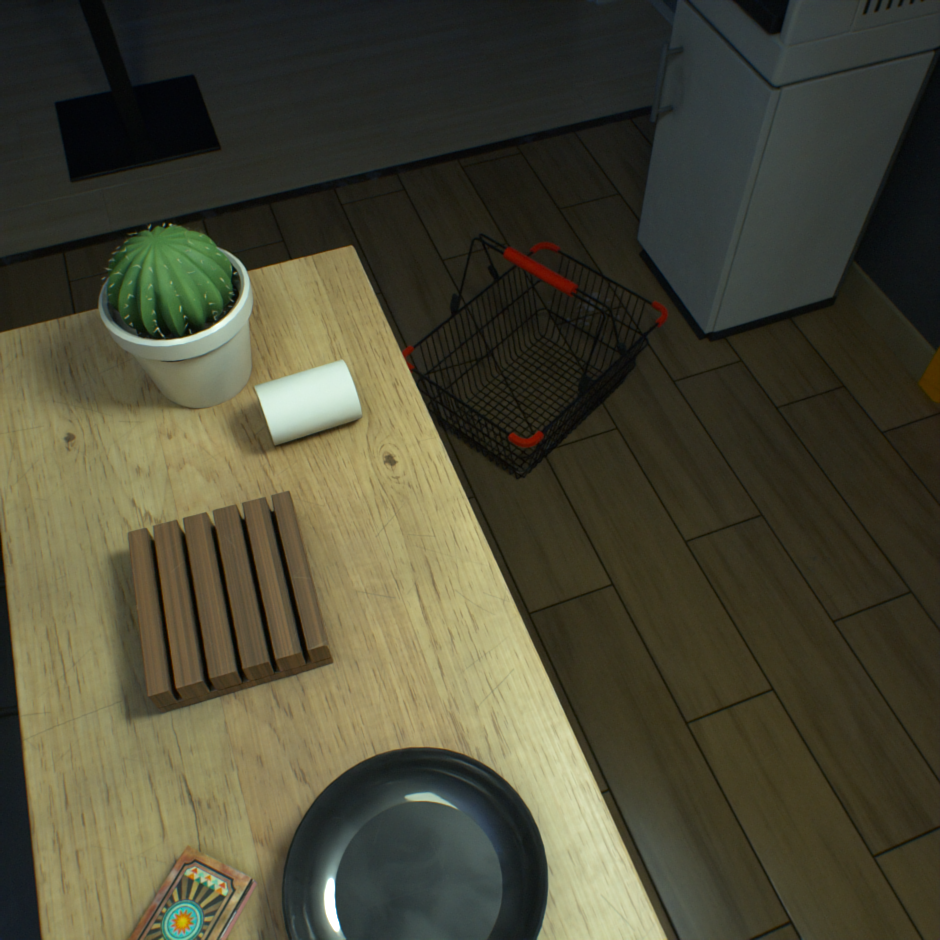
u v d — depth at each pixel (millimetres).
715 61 1632
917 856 1393
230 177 2327
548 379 1942
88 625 512
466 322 2037
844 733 1503
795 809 1433
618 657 1579
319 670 497
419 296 2084
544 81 2573
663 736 1500
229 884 424
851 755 1482
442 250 2172
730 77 1604
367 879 432
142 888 434
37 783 462
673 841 1405
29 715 482
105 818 452
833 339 2010
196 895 421
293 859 418
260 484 567
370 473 572
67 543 543
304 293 664
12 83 2561
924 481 1793
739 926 1337
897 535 1722
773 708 1527
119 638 508
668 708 1527
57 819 452
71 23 2741
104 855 442
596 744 1492
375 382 615
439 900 426
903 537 1719
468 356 1979
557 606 1635
